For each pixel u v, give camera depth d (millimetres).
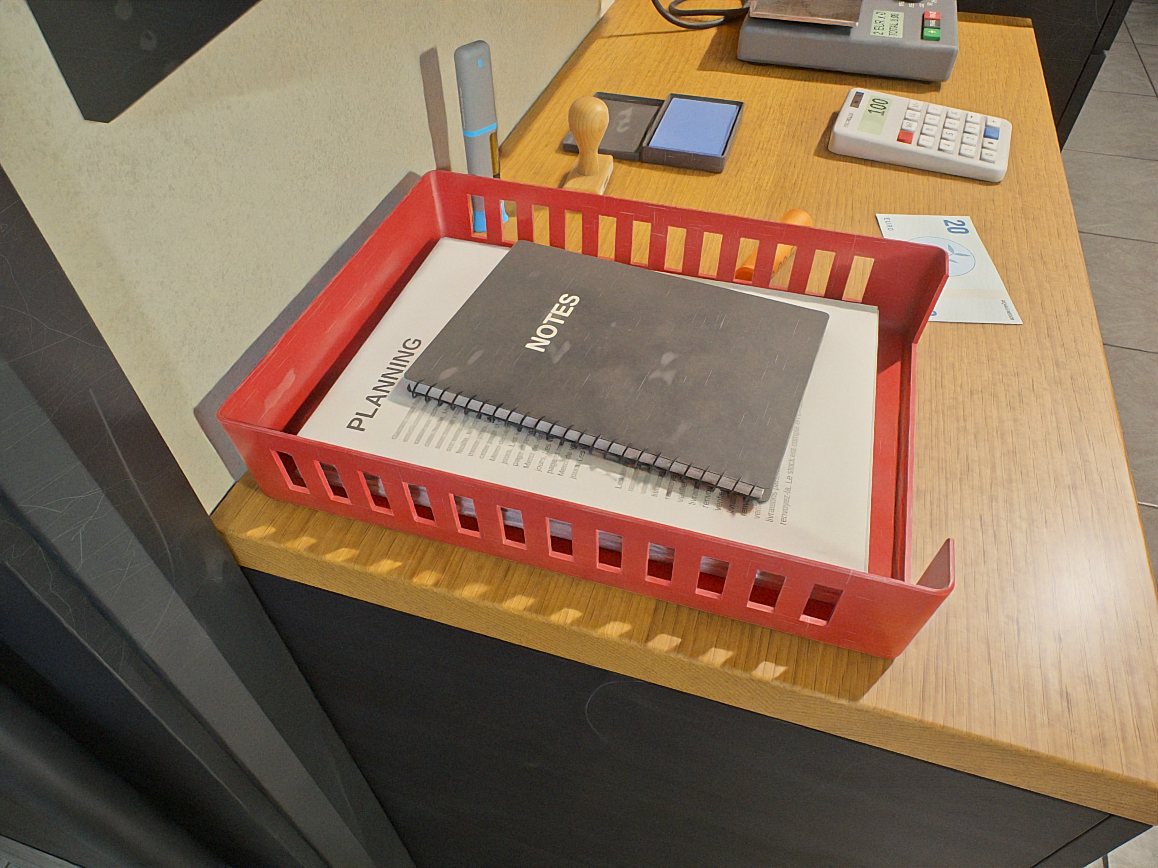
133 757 511
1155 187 2131
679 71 805
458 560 399
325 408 435
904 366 488
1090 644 363
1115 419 462
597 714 435
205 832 652
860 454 408
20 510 301
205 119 359
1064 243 586
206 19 252
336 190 472
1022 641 365
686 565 348
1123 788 326
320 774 586
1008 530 408
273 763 523
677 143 670
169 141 342
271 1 384
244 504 425
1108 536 405
